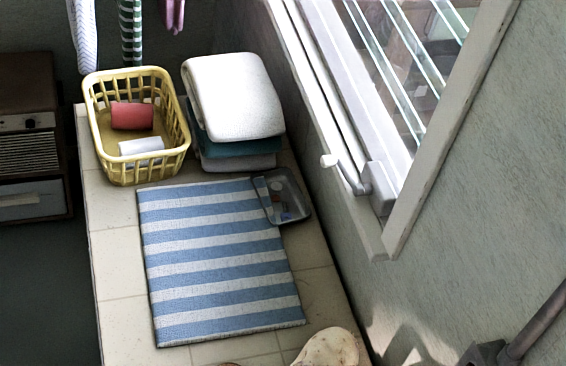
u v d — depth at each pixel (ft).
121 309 3.911
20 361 6.602
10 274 7.194
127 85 4.801
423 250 3.239
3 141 6.482
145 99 5.041
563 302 2.213
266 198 4.512
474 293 2.842
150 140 4.534
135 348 3.769
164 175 4.528
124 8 5.044
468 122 2.740
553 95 2.233
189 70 4.580
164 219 4.317
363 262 3.984
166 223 4.299
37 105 6.322
